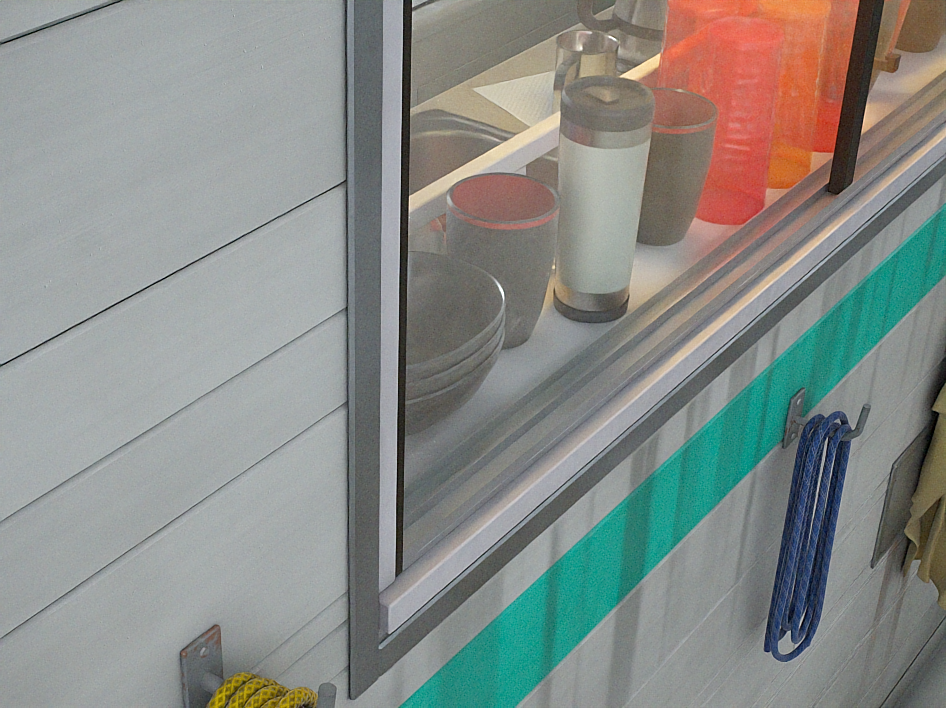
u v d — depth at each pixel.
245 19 0.773
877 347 1.828
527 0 2.728
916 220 1.787
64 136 0.702
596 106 1.289
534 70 2.338
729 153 1.670
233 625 0.940
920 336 1.963
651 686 1.582
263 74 0.797
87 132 0.713
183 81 0.752
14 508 0.755
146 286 0.780
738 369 1.484
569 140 1.294
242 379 0.867
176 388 0.824
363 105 0.864
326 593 1.014
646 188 1.452
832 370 1.719
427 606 1.125
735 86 1.824
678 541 1.507
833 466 1.678
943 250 1.918
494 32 2.677
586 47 2.196
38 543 0.777
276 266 0.858
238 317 0.846
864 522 2.042
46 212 0.709
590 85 1.321
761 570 1.751
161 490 0.841
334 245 0.895
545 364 1.317
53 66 0.684
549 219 1.269
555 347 1.339
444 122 2.166
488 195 1.332
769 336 1.523
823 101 1.793
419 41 2.511
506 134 2.137
